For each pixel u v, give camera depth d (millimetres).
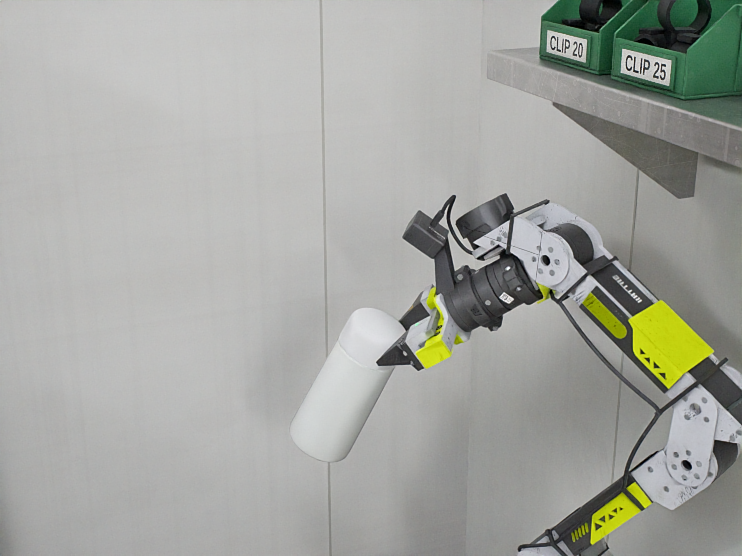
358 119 1600
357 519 1828
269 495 1746
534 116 1527
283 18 1509
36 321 1511
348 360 1266
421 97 1627
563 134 1465
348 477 1794
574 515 1216
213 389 1648
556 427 1588
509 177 1615
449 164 1682
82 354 1551
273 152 1565
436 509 1886
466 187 1706
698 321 1258
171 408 1632
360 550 1851
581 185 1442
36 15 1385
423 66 1613
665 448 1121
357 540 1842
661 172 1198
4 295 1482
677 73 914
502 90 1599
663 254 1301
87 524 1639
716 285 1221
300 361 1691
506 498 1766
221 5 1471
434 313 1227
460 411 1839
